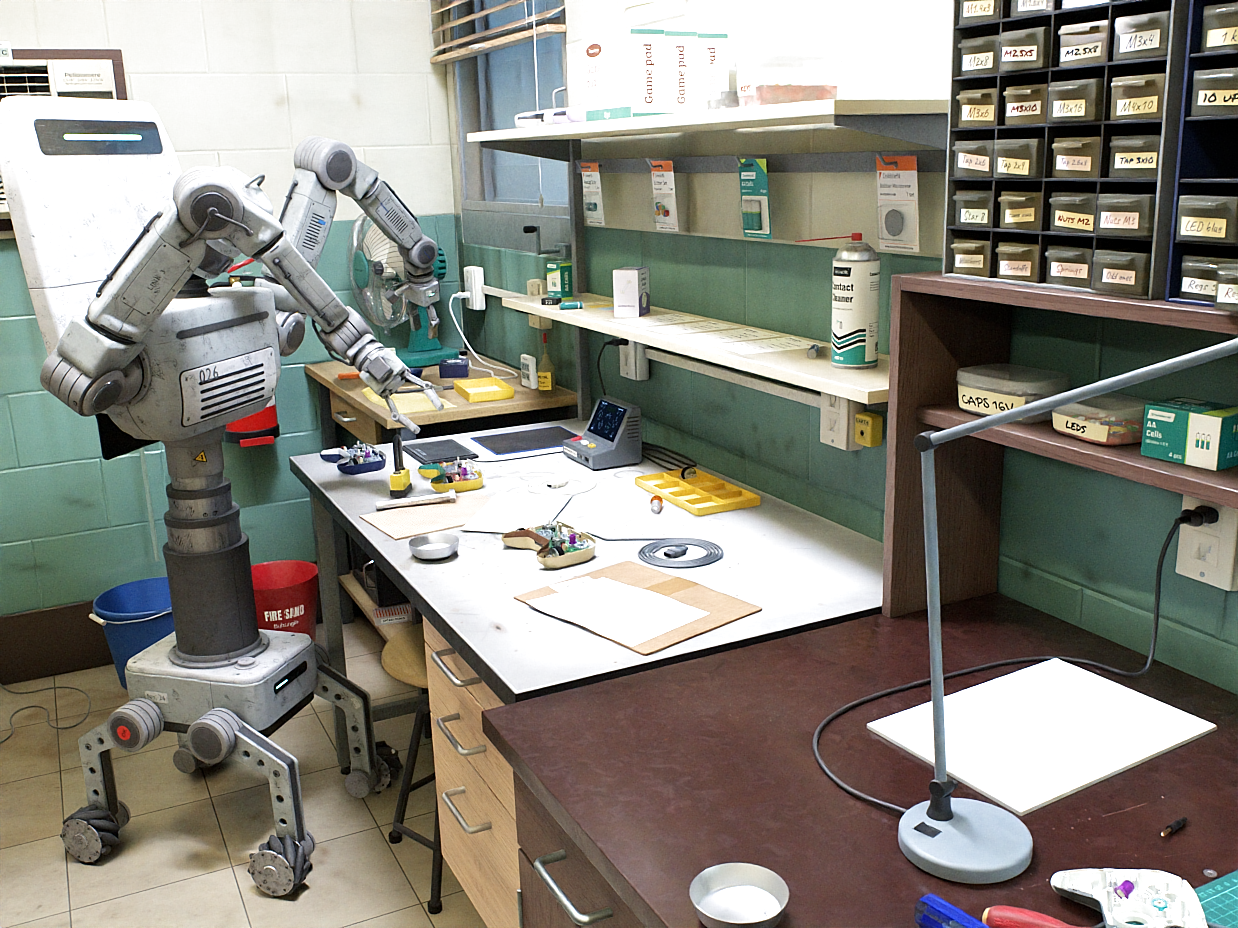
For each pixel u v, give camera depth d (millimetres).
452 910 2170
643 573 1722
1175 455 1186
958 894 964
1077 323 1435
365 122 3290
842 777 1152
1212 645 1325
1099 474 1438
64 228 2044
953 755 1177
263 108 3160
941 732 1027
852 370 1641
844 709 1284
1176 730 1211
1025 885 973
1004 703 1283
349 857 2347
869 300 1621
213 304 2141
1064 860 1005
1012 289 1263
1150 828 1048
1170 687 1319
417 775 2656
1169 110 1092
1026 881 978
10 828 2480
